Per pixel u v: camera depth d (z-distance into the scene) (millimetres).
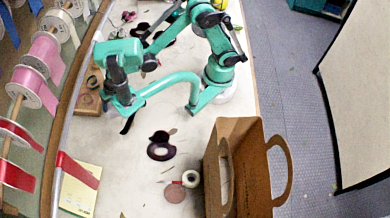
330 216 1421
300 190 1549
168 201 665
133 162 720
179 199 657
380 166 1005
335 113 1690
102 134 758
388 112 992
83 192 638
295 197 1521
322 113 1905
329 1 2782
